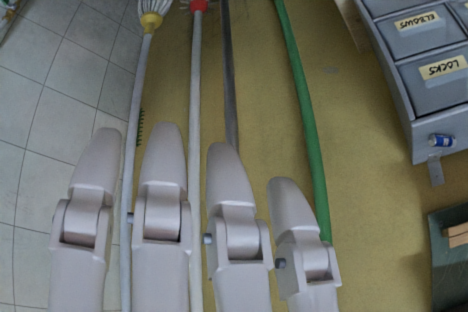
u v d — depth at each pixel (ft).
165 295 0.172
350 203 1.381
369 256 1.228
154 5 2.462
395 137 1.303
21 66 1.915
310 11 1.892
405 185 1.207
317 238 0.247
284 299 0.221
